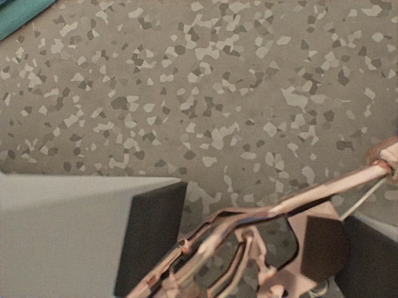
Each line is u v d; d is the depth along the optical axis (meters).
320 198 0.064
